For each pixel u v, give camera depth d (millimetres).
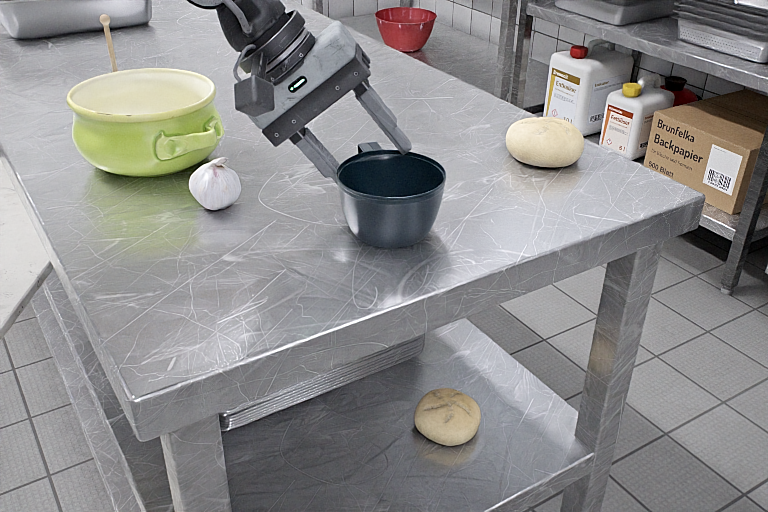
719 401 1819
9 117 948
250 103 595
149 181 804
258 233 714
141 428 533
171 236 707
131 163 772
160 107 897
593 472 988
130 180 805
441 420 964
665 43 2172
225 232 715
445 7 3937
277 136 688
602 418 937
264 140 900
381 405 1038
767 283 2255
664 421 1759
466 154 873
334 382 1036
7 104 986
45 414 1755
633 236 753
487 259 679
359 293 631
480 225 732
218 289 634
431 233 718
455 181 813
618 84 2624
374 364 1065
